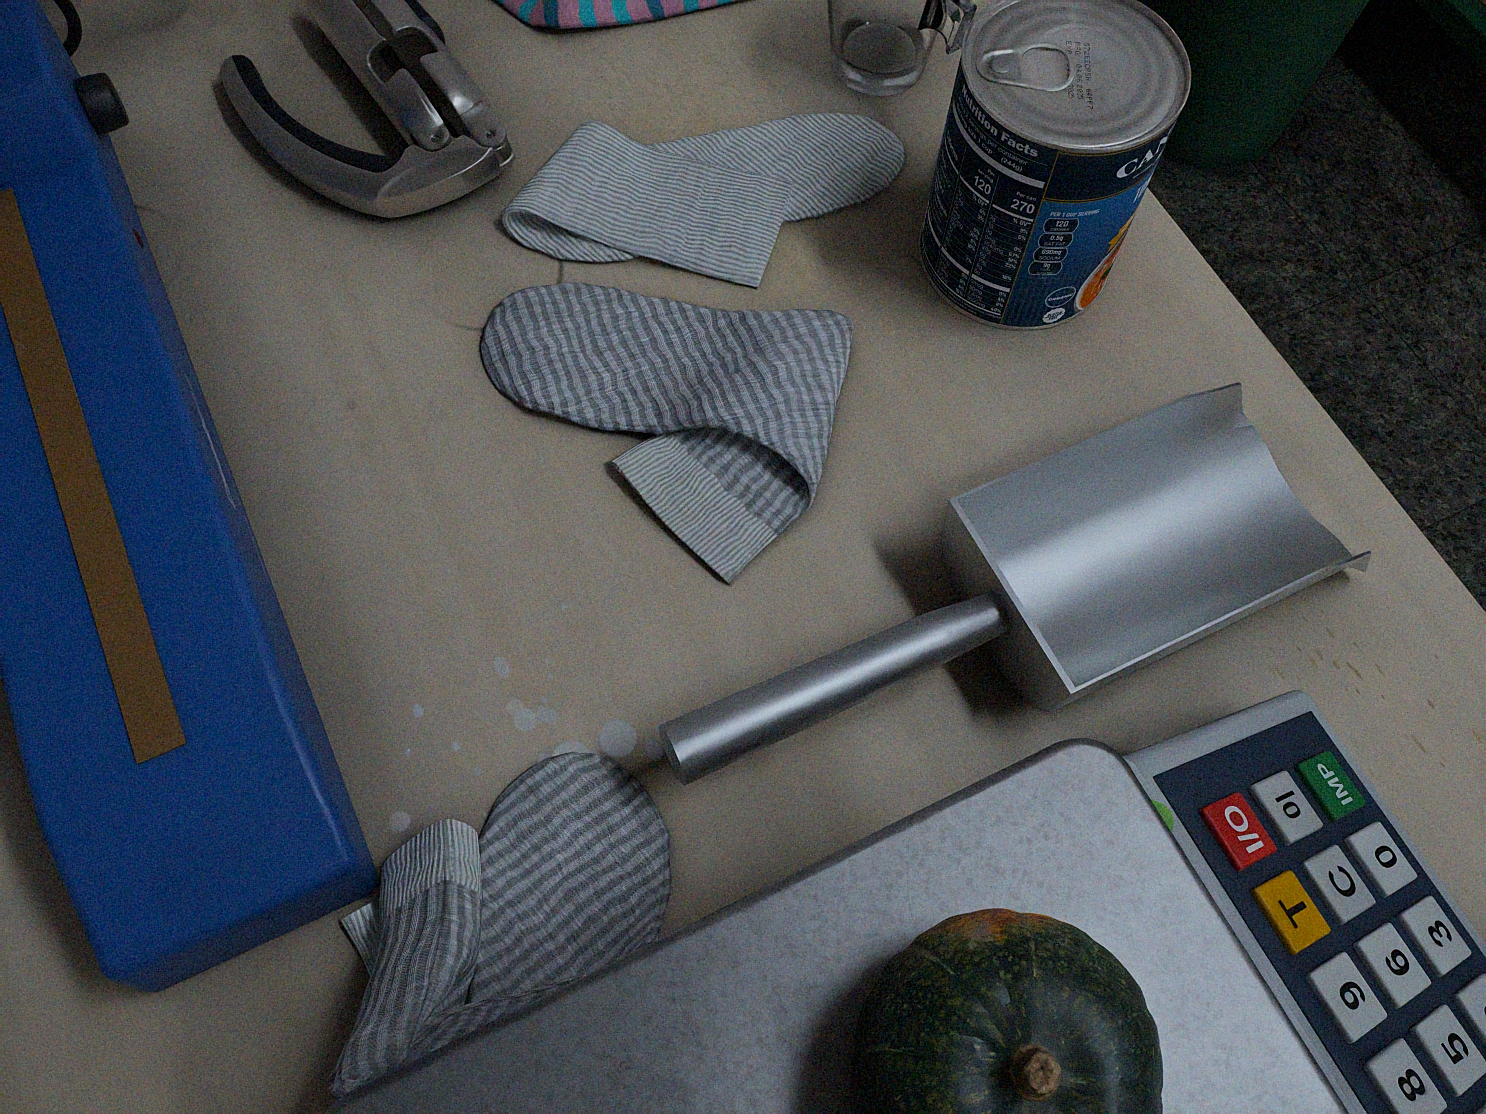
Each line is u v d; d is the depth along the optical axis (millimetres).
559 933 451
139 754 415
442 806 474
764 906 348
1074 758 369
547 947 448
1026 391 560
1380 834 427
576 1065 329
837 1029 335
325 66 634
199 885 414
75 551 446
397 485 532
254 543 498
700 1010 336
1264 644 510
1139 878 354
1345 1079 361
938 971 300
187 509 456
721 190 596
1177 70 496
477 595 511
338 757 481
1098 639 504
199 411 499
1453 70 1829
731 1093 327
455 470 536
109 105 545
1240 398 532
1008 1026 290
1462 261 1678
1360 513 538
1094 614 512
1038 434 551
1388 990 386
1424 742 494
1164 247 597
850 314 576
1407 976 392
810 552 523
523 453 540
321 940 452
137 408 473
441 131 583
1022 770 367
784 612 511
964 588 502
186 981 445
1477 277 1667
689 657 502
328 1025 440
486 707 491
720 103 629
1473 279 1665
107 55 633
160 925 411
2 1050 434
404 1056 376
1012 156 488
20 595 440
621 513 529
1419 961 402
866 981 340
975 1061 288
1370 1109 357
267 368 556
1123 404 558
